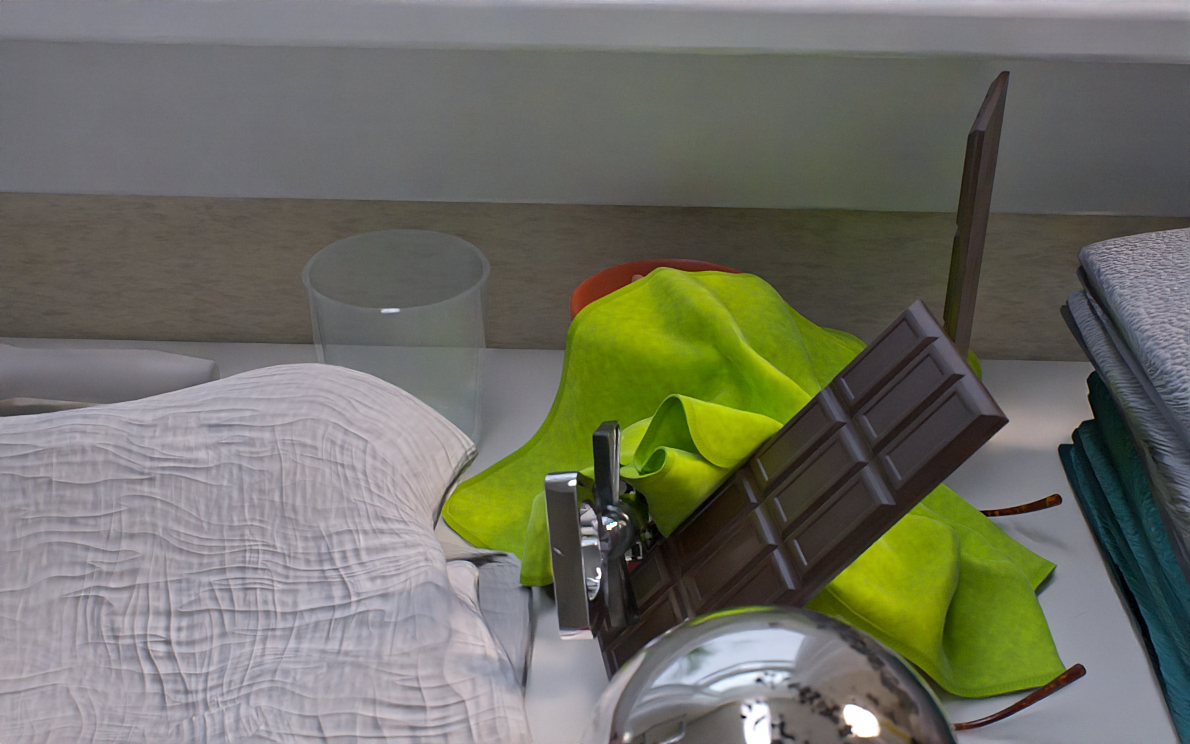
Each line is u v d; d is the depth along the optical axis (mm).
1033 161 677
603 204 695
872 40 600
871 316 738
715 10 595
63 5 601
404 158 684
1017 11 593
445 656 473
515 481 642
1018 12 593
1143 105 662
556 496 459
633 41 603
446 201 696
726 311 599
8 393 666
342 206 714
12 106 675
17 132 682
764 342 613
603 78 662
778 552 494
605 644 541
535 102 668
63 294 743
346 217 717
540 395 709
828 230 715
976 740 514
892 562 550
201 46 659
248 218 719
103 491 529
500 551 572
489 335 749
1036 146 673
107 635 513
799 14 595
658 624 523
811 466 503
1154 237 606
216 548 518
